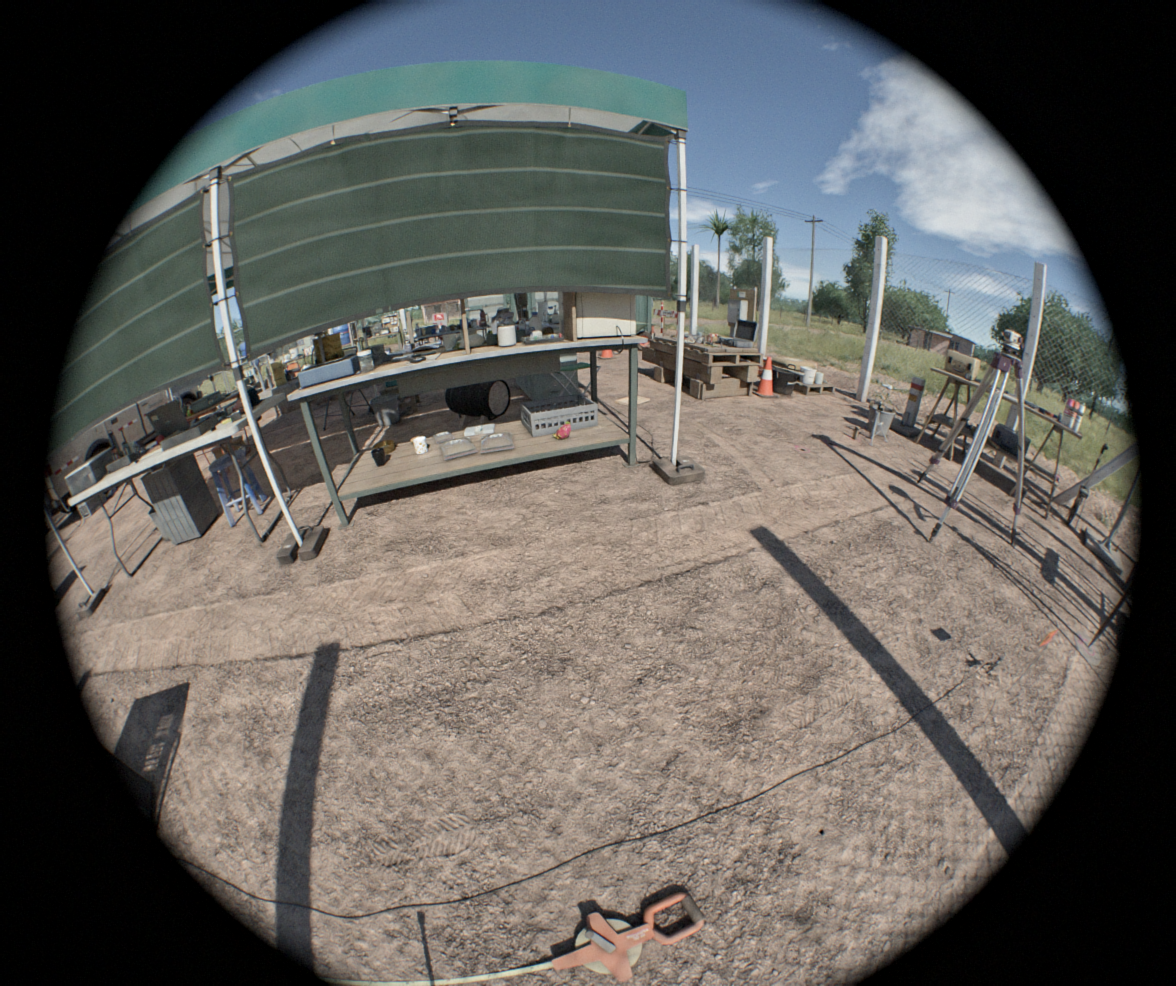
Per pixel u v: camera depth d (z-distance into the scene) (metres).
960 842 0.376
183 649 0.930
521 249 1.399
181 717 0.672
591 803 0.729
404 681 1.027
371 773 0.741
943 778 0.564
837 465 2.314
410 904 0.451
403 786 0.726
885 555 1.458
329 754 0.760
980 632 0.956
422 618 1.270
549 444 2.127
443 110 0.895
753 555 1.539
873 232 21.983
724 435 2.777
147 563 1.382
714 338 3.841
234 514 1.946
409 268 1.259
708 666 1.079
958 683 0.810
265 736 0.747
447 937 0.396
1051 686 0.601
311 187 0.882
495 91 0.902
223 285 0.887
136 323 0.712
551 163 1.212
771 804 0.672
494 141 1.071
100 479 0.924
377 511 1.938
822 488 2.032
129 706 0.578
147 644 0.875
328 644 1.119
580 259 1.497
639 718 0.941
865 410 3.621
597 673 1.082
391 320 7.786
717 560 1.525
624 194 1.391
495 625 1.254
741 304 4.695
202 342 0.960
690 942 0.399
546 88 0.951
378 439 3.007
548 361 2.024
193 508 1.621
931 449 2.652
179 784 0.463
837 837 0.545
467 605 1.336
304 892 0.385
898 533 1.594
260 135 0.597
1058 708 0.511
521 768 0.811
